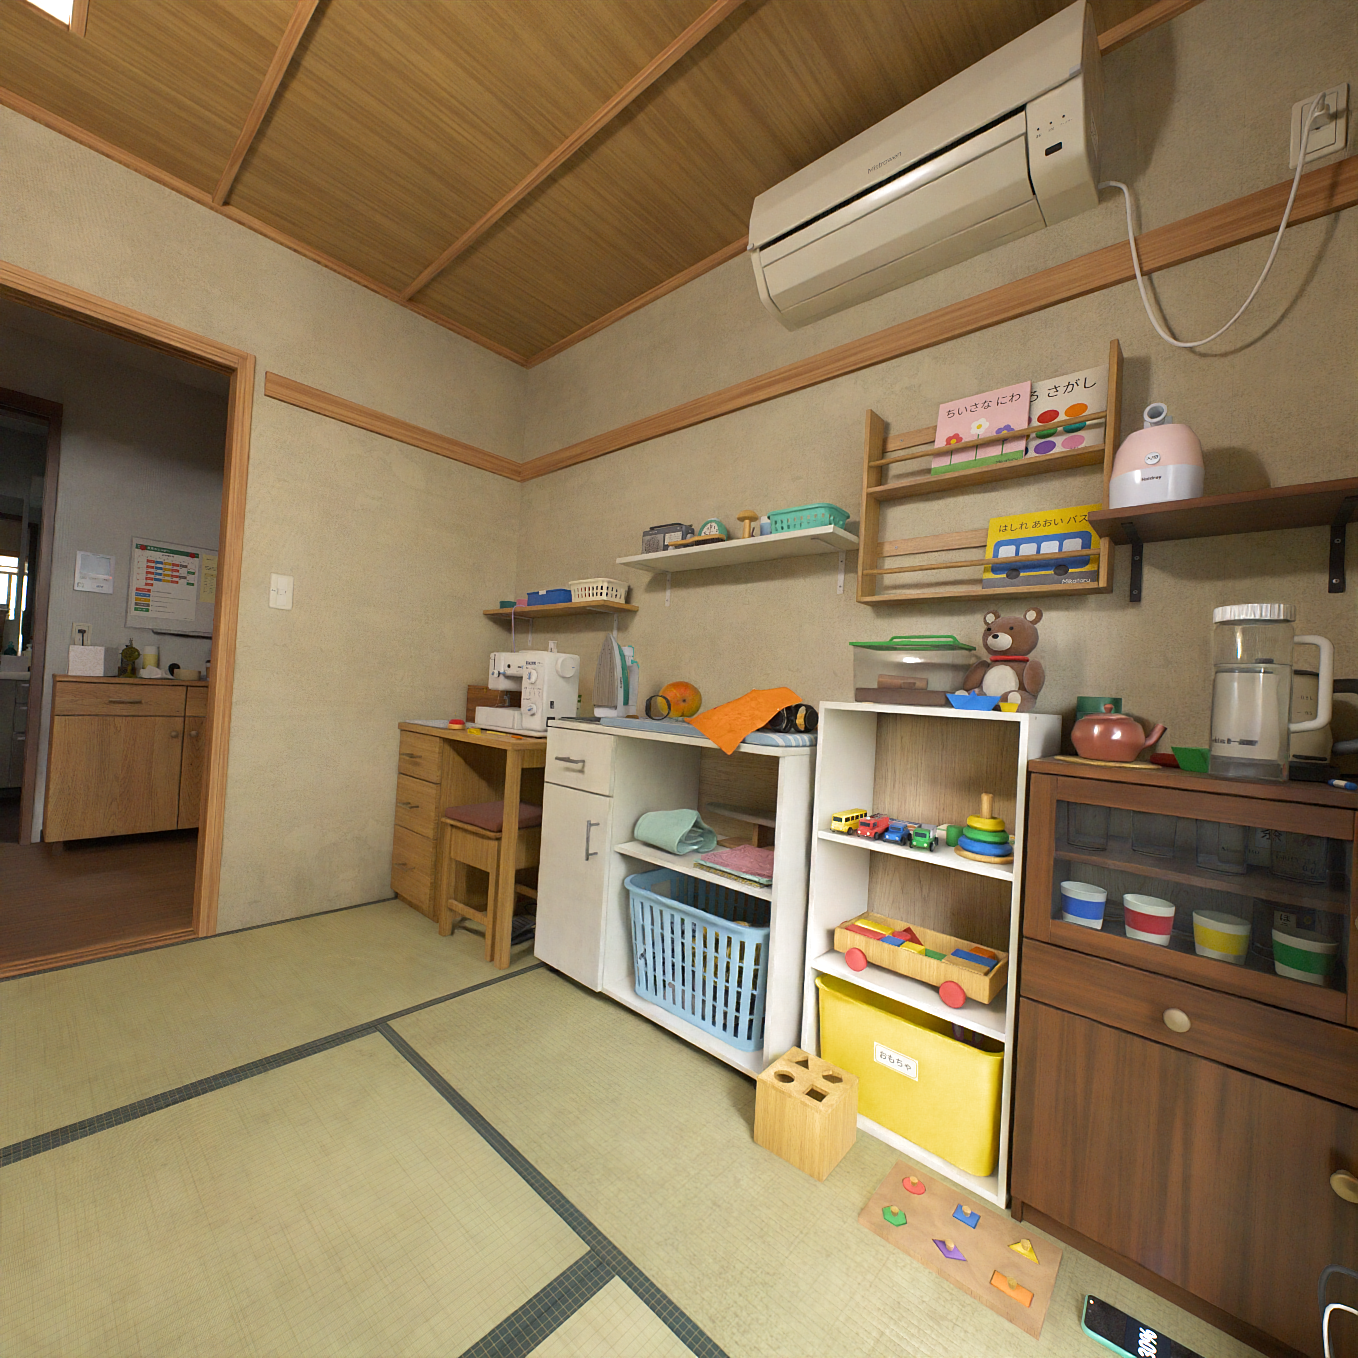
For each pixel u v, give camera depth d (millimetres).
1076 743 1075
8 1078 1268
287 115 1629
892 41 1361
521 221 1955
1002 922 1354
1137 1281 953
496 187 1826
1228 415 1166
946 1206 1065
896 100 1494
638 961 1643
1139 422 1259
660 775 1833
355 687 2302
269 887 2115
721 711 1480
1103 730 1034
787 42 1376
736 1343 831
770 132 1598
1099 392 1288
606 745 1702
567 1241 969
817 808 1365
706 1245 976
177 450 3211
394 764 2418
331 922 2152
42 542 2825
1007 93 1244
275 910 2131
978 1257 970
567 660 2062
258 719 2075
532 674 2049
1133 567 1249
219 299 1960
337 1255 924
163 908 2189
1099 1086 975
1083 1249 1001
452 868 2101
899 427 1604
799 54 1400
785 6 1305
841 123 1561
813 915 1361
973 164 1316
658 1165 1135
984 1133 1124
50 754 2705
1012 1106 1096
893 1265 960
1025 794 1093
